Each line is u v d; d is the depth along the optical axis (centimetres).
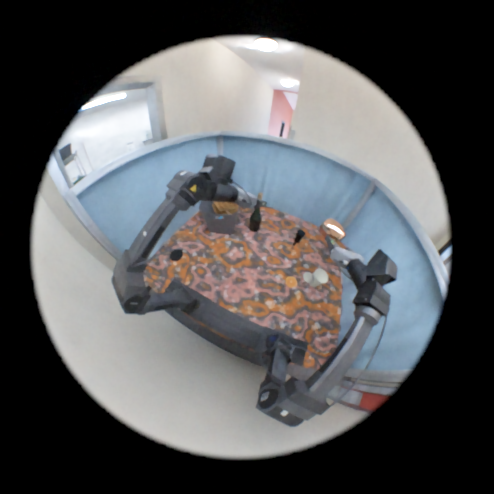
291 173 84.3
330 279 72.6
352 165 53.6
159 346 37.9
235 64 60.2
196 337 94.6
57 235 20.0
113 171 31.9
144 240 16.6
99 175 24.7
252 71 88.0
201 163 83.0
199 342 83.8
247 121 177.3
